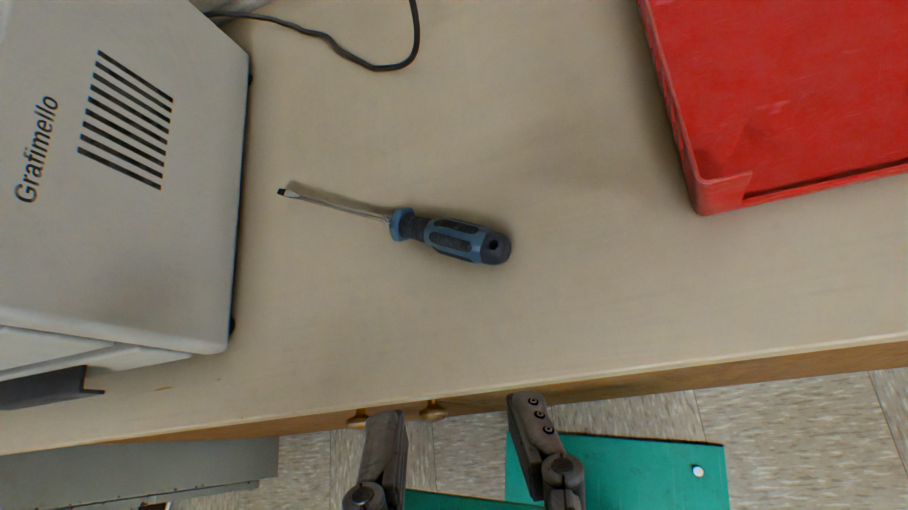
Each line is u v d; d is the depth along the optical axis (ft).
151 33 1.540
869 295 1.003
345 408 1.420
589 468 3.444
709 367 1.866
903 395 2.966
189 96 1.630
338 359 1.435
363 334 1.428
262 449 4.305
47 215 1.153
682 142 1.069
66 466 2.903
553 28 1.493
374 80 1.715
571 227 1.285
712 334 1.088
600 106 1.356
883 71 1.104
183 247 1.484
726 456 3.203
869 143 1.072
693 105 1.244
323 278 1.544
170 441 3.392
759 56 1.218
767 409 3.195
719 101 1.222
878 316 0.988
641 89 1.325
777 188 1.114
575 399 2.993
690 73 1.272
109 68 1.381
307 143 1.749
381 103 1.671
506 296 1.296
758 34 1.235
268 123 1.860
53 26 1.260
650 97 1.309
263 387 1.507
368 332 1.424
